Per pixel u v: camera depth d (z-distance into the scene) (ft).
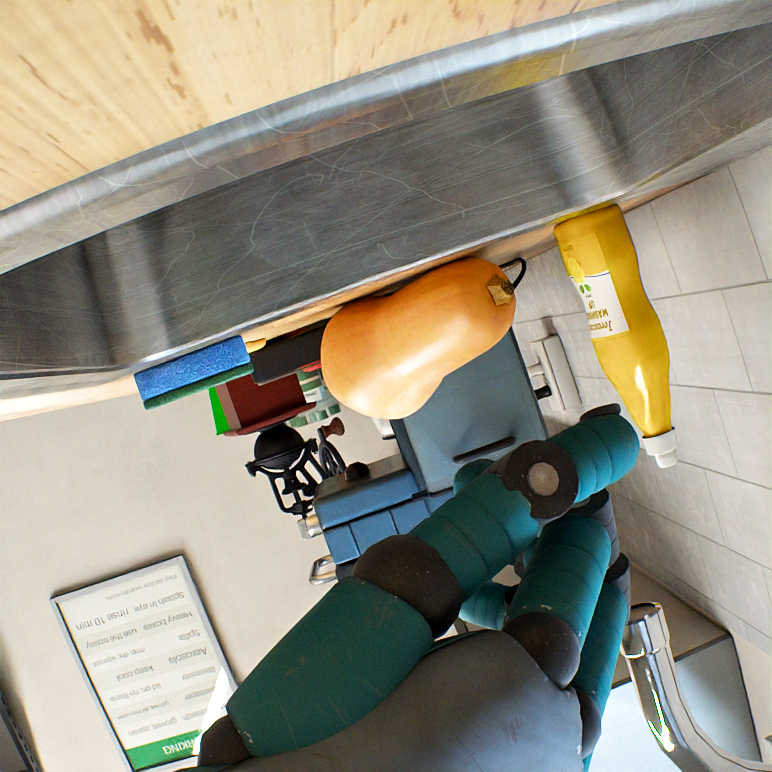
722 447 3.066
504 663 0.531
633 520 4.627
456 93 0.562
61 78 0.327
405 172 2.100
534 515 0.603
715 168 2.180
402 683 0.520
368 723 0.498
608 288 2.407
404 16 0.405
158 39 0.328
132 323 2.033
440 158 2.103
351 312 2.786
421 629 0.545
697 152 1.656
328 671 0.511
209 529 7.739
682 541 3.888
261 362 3.452
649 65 1.664
